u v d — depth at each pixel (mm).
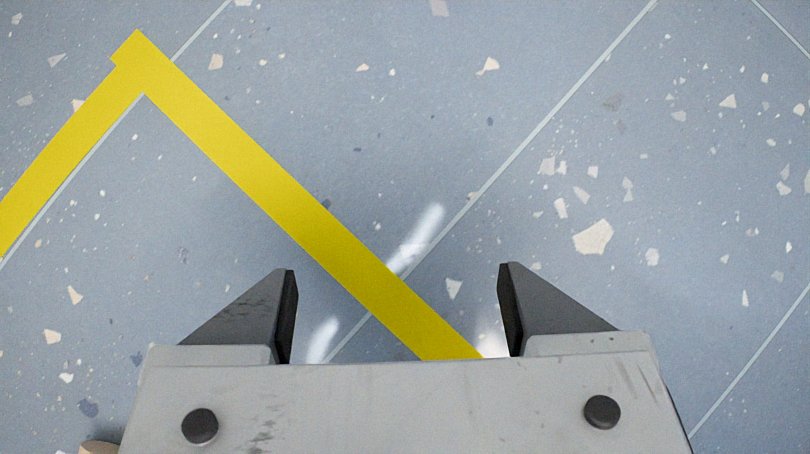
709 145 259
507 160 259
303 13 262
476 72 261
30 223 259
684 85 260
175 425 88
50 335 258
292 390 94
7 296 258
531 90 260
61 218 259
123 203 260
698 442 254
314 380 95
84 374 257
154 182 260
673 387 255
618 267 257
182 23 262
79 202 260
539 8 262
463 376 96
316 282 258
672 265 257
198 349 119
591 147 259
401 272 258
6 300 258
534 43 261
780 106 260
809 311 256
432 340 256
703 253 257
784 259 257
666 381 256
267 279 143
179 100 261
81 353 257
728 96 260
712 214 258
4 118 261
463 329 257
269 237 259
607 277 257
